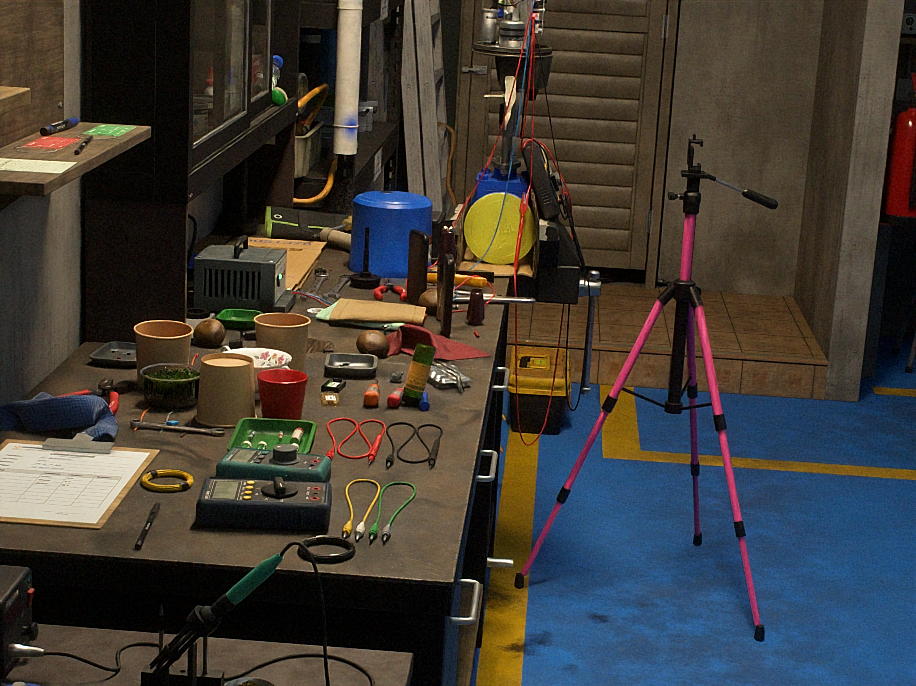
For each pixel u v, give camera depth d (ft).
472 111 22.651
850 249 19.556
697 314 13.477
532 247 13.728
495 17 12.848
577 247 13.069
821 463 17.710
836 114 20.508
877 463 17.813
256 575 6.049
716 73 22.467
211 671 6.396
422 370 9.369
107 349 10.115
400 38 18.151
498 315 11.553
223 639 6.950
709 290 23.183
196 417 8.976
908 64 22.208
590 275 13.191
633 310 21.868
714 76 22.479
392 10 18.084
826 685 12.640
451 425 9.120
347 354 10.148
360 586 7.088
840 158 19.993
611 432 18.361
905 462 17.895
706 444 18.133
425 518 7.750
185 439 8.658
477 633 12.912
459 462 8.536
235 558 7.176
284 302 11.224
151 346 9.340
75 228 10.102
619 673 12.652
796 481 17.114
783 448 18.139
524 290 13.156
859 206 19.429
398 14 18.090
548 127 22.668
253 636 7.394
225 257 11.135
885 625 13.764
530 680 12.461
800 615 13.869
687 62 22.458
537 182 12.924
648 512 16.020
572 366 20.115
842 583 14.577
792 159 22.676
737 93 22.513
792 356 20.020
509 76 12.836
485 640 13.084
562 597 13.969
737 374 20.005
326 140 16.317
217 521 7.476
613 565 14.699
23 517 7.470
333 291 11.882
